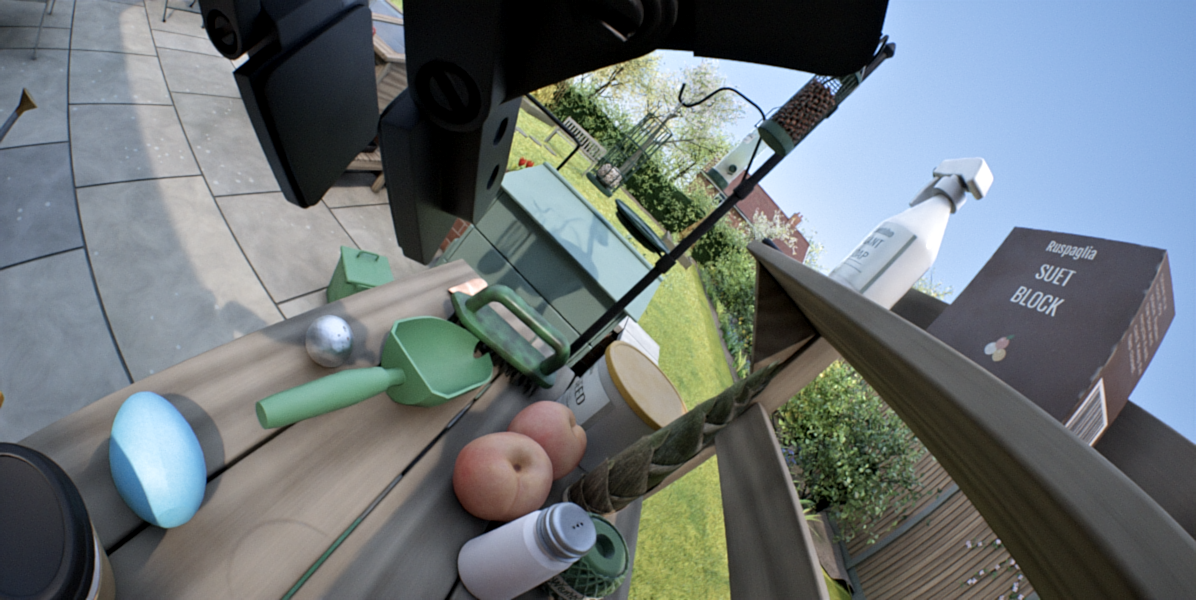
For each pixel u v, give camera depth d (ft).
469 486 0.874
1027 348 0.358
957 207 0.876
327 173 0.242
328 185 0.251
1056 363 0.293
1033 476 0.177
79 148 1.626
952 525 9.179
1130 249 0.217
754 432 1.474
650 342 7.542
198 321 2.561
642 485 1.136
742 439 1.503
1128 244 0.223
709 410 1.077
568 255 4.370
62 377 1.048
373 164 6.044
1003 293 0.466
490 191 0.249
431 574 0.738
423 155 0.173
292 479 0.644
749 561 0.938
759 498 1.139
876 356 0.610
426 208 0.211
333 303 1.091
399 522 0.784
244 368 0.704
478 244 4.525
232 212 3.618
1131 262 0.211
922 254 0.857
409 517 0.815
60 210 1.331
